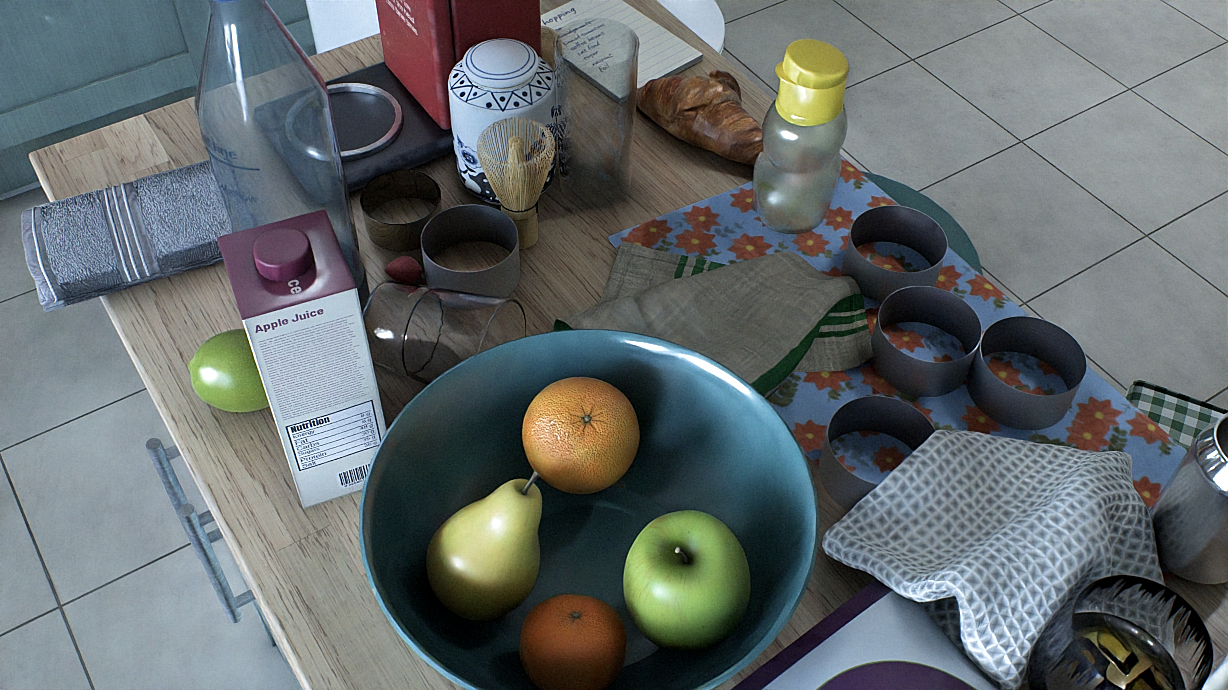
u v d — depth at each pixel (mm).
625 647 702
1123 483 772
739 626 724
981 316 938
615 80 1117
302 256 686
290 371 716
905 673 693
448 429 782
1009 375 903
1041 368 908
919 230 970
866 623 726
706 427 799
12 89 2142
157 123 1078
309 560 791
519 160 921
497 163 968
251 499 821
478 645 727
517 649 739
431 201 1014
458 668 677
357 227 996
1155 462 851
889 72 2645
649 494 814
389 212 1008
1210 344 2143
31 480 1913
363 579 783
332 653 749
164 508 1884
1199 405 1196
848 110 2556
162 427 1985
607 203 1020
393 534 729
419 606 717
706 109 1034
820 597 780
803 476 728
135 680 1698
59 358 2077
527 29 1013
